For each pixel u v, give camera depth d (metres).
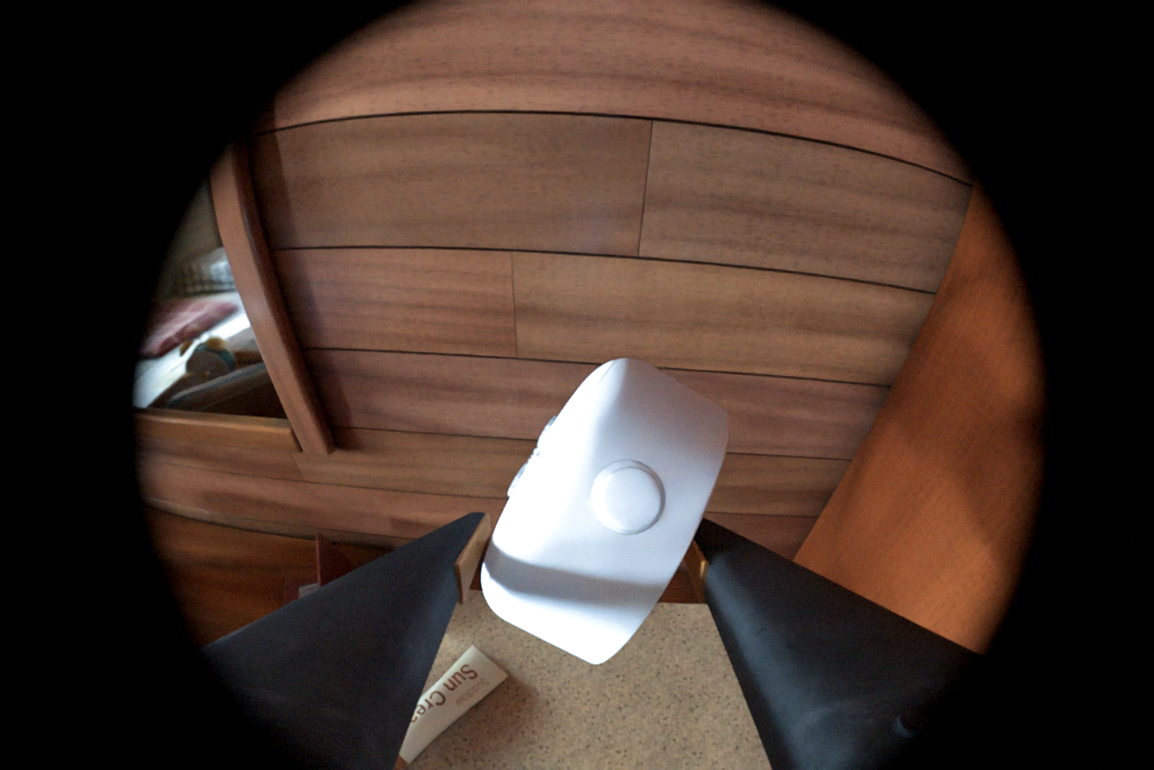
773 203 0.256
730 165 0.244
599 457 0.089
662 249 0.279
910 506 0.300
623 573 0.086
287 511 0.476
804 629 0.061
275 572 0.457
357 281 0.299
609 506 0.086
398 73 0.216
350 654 0.054
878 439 0.347
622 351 0.328
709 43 0.203
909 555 0.295
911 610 0.283
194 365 0.335
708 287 0.294
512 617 0.101
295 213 0.267
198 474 0.446
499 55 0.211
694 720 0.361
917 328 0.302
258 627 0.058
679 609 0.458
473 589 0.467
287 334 0.310
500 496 0.438
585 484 0.087
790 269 0.282
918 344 0.302
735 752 0.337
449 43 0.206
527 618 0.098
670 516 0.087
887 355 0.319
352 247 0.285
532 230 0.274
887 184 0.242
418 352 0.337
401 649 0.059
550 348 0.329
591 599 0.089
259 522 0.496
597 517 0.086
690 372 0.337
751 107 0.223
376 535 0.493
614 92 0.223
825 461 0.391
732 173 0.247
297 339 0.330
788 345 0.319
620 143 0.240
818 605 0.067
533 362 0.337
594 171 0.251
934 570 0.267
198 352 0.327
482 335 0.324
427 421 0.379
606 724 0.356
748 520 0.447
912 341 0.309
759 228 0.267
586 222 0.270
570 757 0.331
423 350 0.334
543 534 0.087
